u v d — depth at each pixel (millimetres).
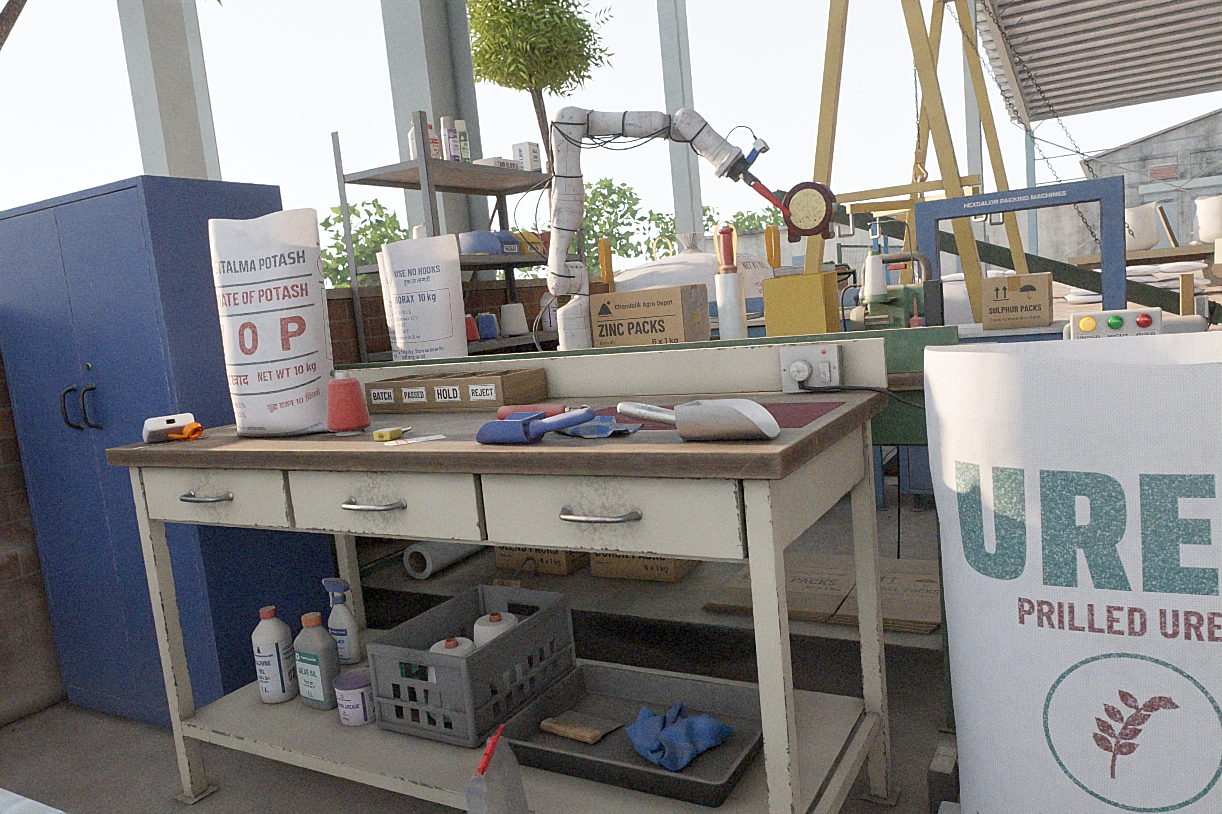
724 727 1723
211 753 2328
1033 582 1082
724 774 1620
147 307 2230
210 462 1818
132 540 2426
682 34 13158
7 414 2647
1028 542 1084
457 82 5259
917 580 2461
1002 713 1128
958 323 5315
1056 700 1080
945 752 1747
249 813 2019
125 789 2182
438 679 1824
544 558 2940
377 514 1644
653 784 1569
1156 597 1024
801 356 1782
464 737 1813
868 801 1836
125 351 2305
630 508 1368
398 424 1930
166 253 2215
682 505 1322
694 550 1324
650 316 2599
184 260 2257
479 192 4600
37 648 2707
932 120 4394
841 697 1879
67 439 2507
